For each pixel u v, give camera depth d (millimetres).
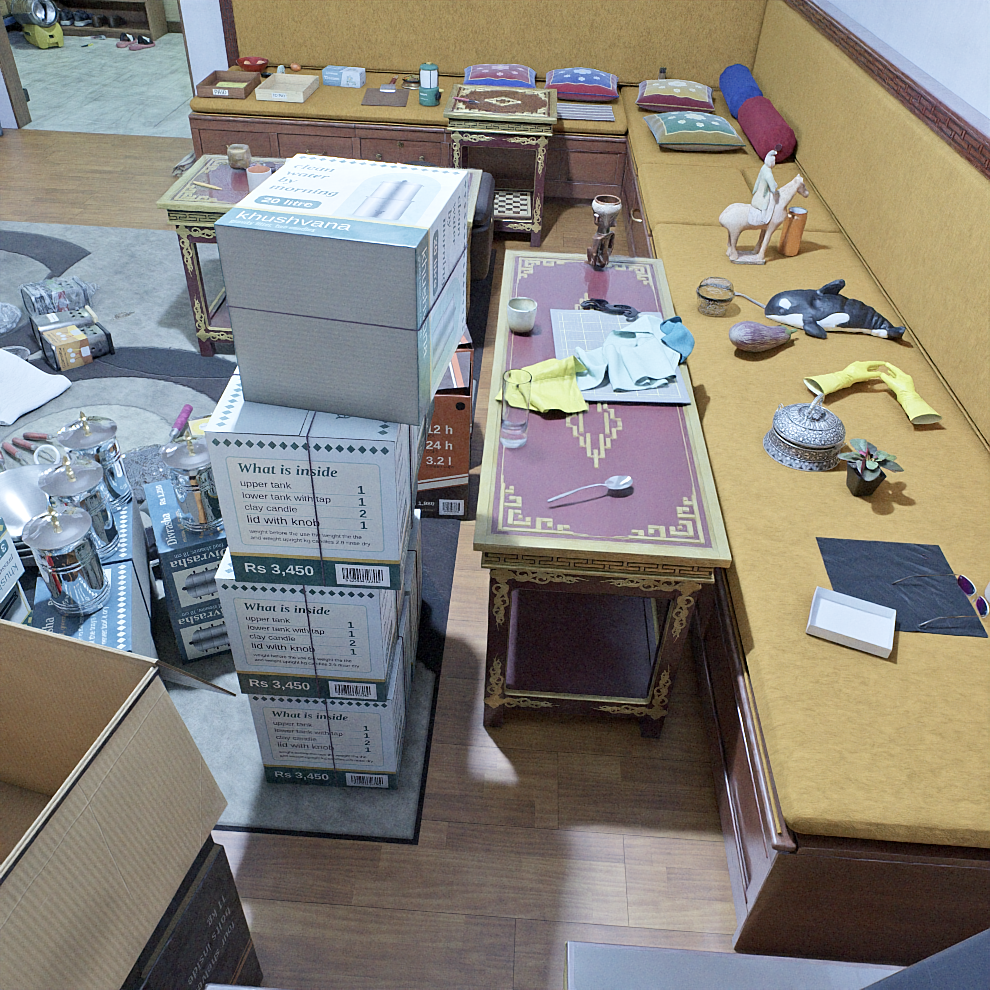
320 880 1717
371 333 1221
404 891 1706
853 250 3158
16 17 6979
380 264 1152
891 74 2943
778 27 4320
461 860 1760
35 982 865
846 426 2241
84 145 5124
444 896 1701
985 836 1375
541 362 2085
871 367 2391
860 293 2868
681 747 1990
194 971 1275
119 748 971
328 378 1282
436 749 1963
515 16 4682
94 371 3152
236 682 2080
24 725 1209
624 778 1921
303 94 4371
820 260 3070
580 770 1933
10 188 4547
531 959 1614
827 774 1432
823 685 1576
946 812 1385
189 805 1083
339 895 1695
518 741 1987
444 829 1811
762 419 2254
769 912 1544
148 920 1016
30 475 2416
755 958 1014
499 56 4811
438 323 1323
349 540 1400
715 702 1927
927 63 2887
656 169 3777
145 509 2242
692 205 3447
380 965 1597
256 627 1548
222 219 1176
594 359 2116
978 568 1834
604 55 4777
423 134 4416
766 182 2863
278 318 1236
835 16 3583
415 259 1138
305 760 1813
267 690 1661
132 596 1783
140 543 2021
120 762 972
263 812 1818
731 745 1776
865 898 1494
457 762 1938
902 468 1963
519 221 4113
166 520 1958
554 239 4272
